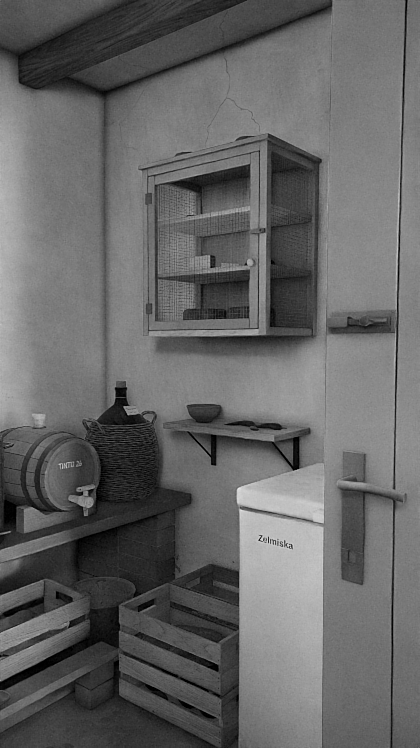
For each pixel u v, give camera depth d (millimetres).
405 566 1045
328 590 1144
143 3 2107
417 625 1036
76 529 2187
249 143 2006
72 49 2344
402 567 1048
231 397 2524
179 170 2200
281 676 1743
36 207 2652
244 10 2210
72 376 2834
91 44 2277
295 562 1698
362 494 1086
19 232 2591
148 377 2817
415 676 1042
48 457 2108
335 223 1104
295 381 2332
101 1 2158
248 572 1800
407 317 1024
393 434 1049
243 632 1820
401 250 1027
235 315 2165
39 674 2069
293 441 2340
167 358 2739
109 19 2213
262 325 2006
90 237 2887
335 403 1118
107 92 2905
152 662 2112
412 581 1038
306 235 2203
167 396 2748
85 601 2284
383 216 1045
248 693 1818
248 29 2340
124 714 2133
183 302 2666
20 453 2168
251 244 2020
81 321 2863
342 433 1112
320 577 1651
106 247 2956
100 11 2222
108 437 2467
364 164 1064
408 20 1006
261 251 1996
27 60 2518
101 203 2932
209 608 2277
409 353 1025
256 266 2011
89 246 2884
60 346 2775
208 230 2423
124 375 2916
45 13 2240
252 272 2022
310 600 1673
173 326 2249
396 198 1029
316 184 2221
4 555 1964
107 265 2957
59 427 2788
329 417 1128
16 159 2569
